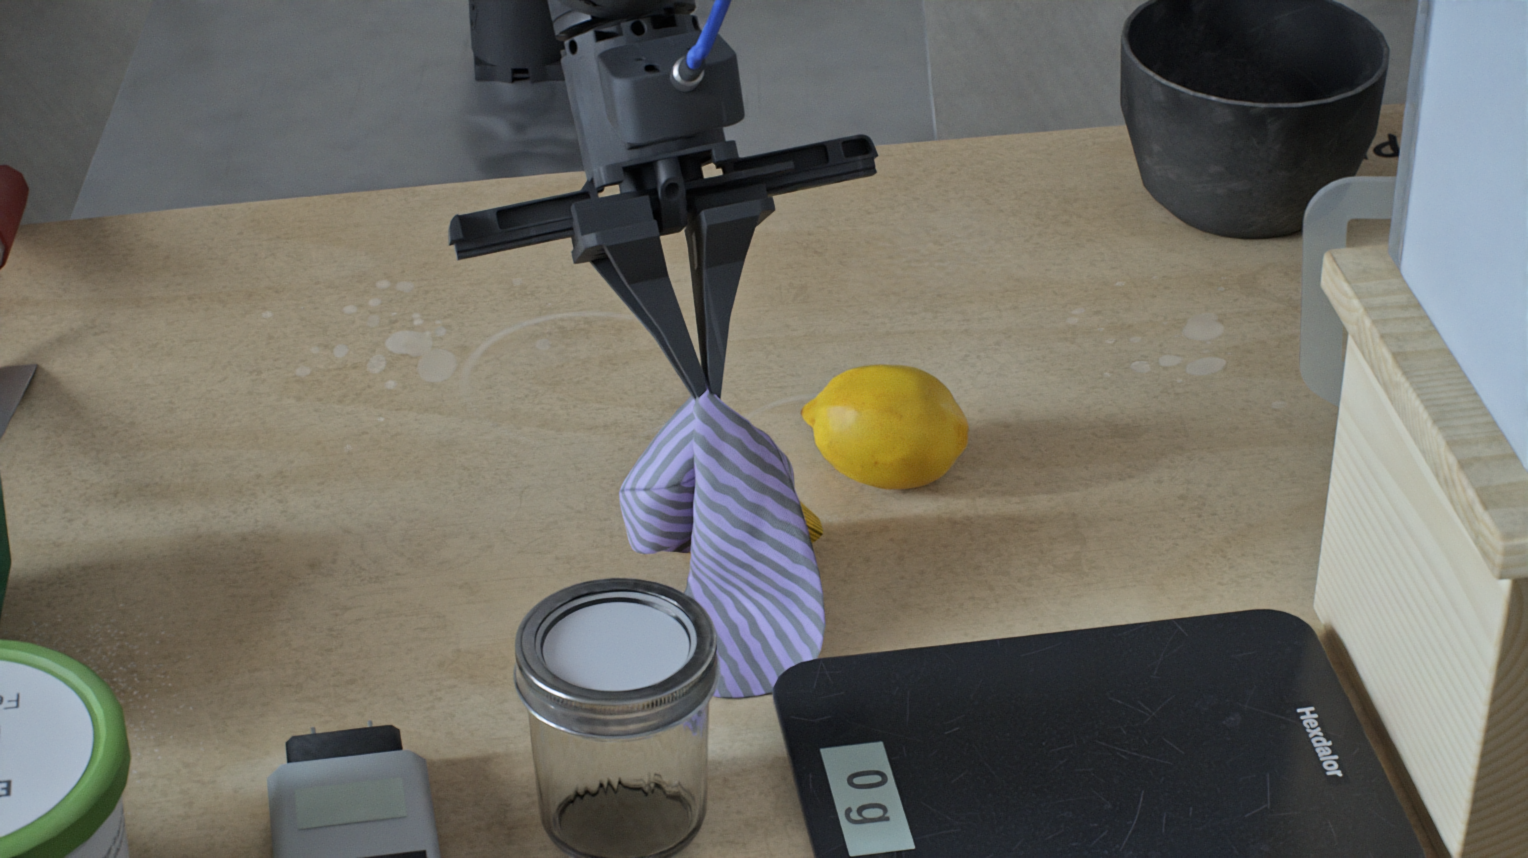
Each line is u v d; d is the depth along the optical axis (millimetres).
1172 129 1413
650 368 1364
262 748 1148
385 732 1122
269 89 1677
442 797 1125
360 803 1083
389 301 1412
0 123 2564
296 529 1264
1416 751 1105
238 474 1297
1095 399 1342
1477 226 1020
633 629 1073
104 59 2546
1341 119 1399
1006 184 1499
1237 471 1296
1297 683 1149
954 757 1115
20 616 1215
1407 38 2755
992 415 1332
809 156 1183
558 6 1161
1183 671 1156
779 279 1426
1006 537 1257
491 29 1664
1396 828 1080
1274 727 1128
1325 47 1486
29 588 1231
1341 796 1095
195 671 1186
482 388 1351
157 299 1415
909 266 1435
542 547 1253
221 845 1103
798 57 1704
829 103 1658
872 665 1160
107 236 1463
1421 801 1105
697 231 1171
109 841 1004
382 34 1731
